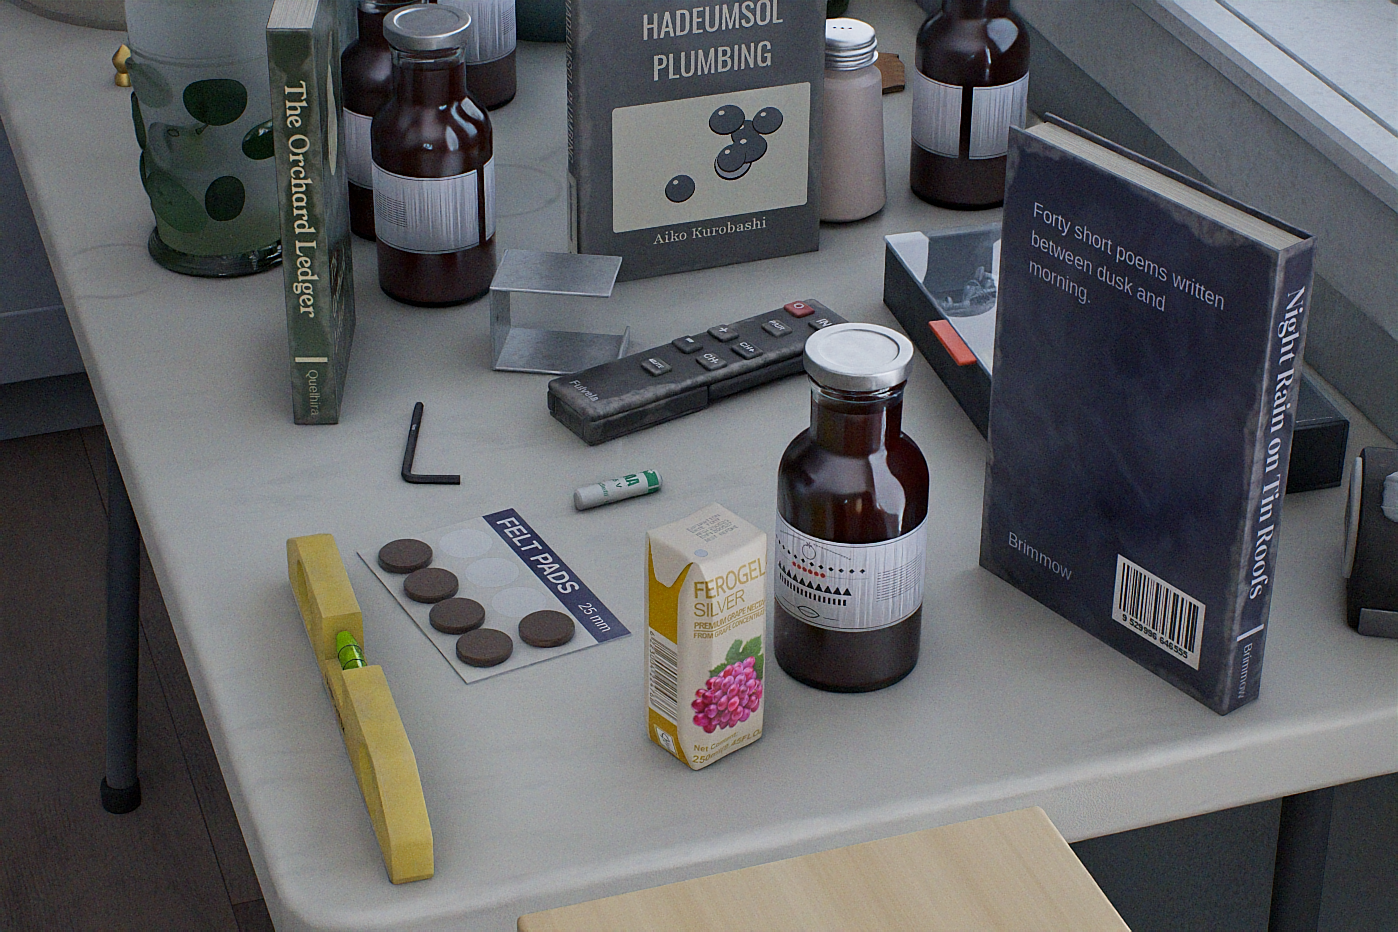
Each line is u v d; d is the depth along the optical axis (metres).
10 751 2.439
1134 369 1.205
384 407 1.454
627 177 1.543
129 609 2.278
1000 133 1.629
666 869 1.150
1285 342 1.145
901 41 1.868
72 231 1.623
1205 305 1.159
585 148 1.526
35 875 2.298
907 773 1.195
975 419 1.439
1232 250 1.137
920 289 1.493
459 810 1.171
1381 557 1.267
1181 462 1.200
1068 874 0.731
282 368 1.488
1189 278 1.162
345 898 1.123
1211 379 1.170
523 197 1.665
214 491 1.383
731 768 1.197
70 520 2.756
